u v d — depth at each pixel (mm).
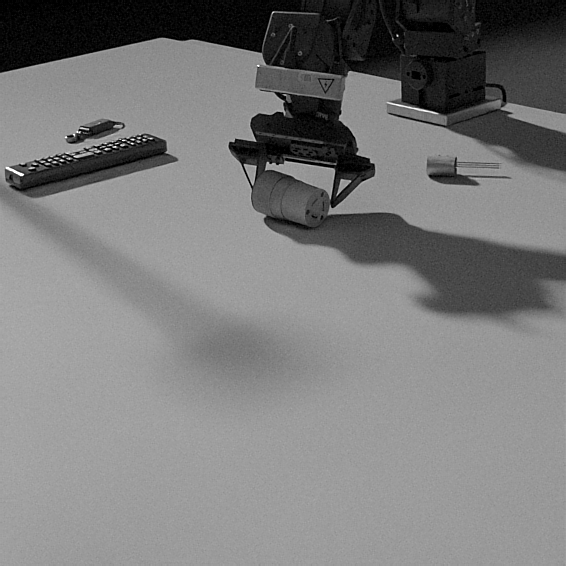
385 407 984
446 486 874
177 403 1008
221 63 2124
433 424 955
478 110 1732
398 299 1175
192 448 941
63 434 972
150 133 1747
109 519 859
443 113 1700
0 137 1770
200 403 1006
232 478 899
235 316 1159
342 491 875
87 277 1268
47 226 1415
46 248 1351
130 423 982
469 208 1395
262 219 1398
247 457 925
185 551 819
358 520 841
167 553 818
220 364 1069
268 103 1863
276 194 1365
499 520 832
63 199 1501
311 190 1348
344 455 920
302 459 918
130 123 1802
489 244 1291
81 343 1123
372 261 1266
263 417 979
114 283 1249
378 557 802
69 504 879
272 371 1052
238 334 1123
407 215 1385
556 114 1736
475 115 1730
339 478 891
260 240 1338
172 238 1358
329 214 1401
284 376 1042
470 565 789
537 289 1179
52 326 1161
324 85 1295
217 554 814
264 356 1079
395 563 795
